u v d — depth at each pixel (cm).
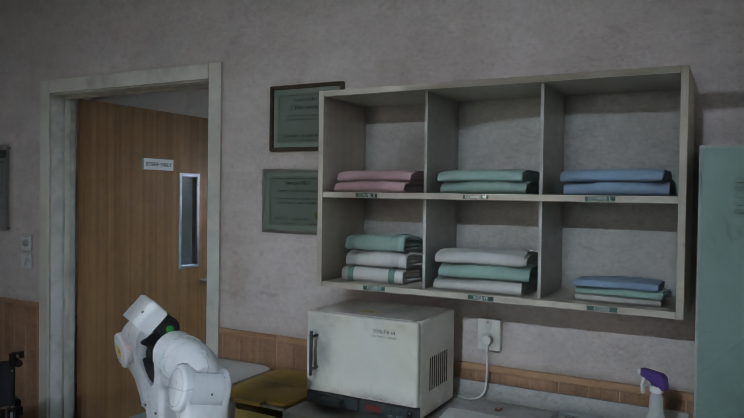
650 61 217.9
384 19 264.0
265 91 292.0
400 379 214.6
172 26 317.7
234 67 300.1
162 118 423.0
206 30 307.7
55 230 363.3
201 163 454.7
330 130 244.4
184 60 314.3
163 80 318.8
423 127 255.7
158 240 422.3
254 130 295.1
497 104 241.8
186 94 572.2
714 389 168.6
